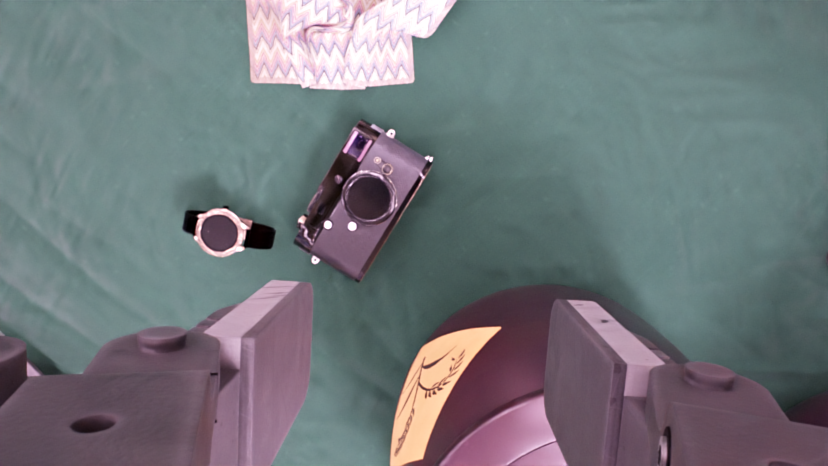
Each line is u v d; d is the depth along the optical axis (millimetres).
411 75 580
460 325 508
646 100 582
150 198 602
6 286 616
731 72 577
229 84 586
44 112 592
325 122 589
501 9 572
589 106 583
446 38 577
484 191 596
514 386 374
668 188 592
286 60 580
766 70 576
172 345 64
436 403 418
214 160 596
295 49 551
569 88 581
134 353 63
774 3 568
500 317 477
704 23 571
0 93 590
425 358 508
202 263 610
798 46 573
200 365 60
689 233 598
